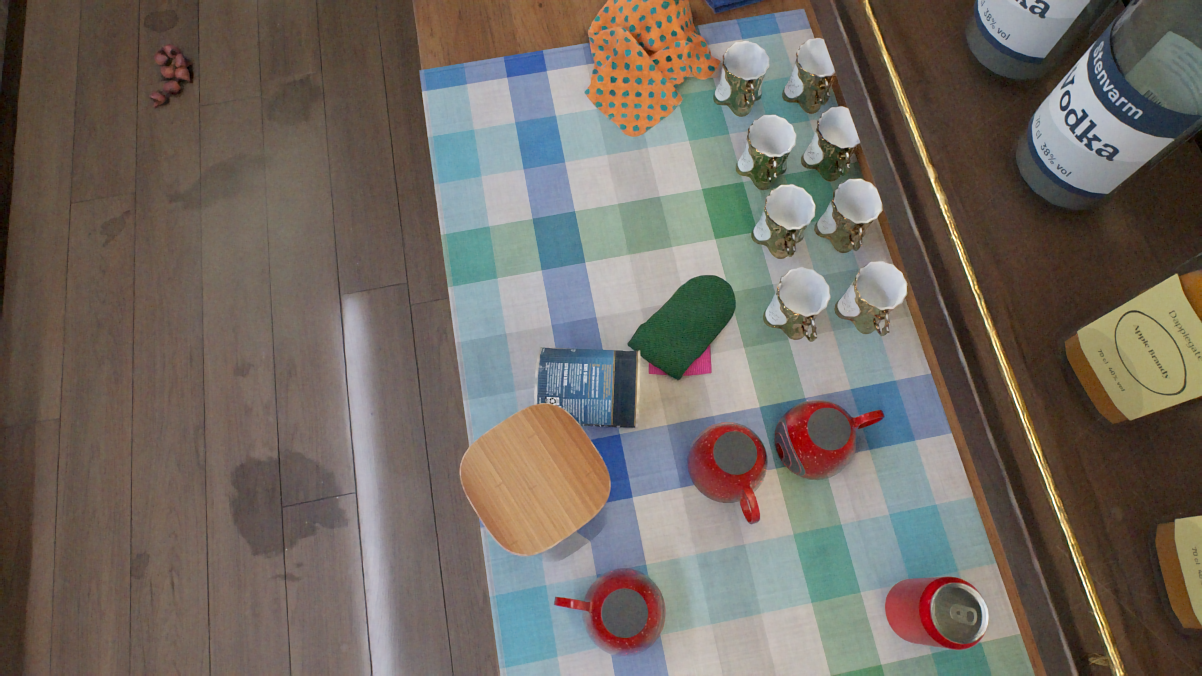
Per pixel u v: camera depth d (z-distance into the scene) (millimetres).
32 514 1743
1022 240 533
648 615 759
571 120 1034
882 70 581
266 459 1784
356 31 2194
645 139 1023
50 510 1746
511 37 1082
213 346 1877
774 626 821
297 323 1897
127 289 1929
